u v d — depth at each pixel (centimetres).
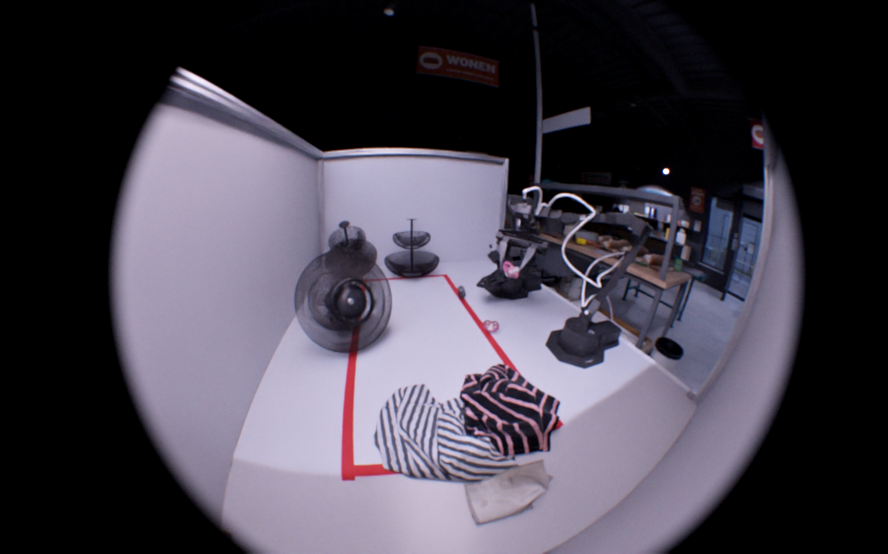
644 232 42.9
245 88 246.7
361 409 41.5
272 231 57.2
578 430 36.7
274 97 361.0
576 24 139.7
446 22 217.7
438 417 39.6
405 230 132.7
